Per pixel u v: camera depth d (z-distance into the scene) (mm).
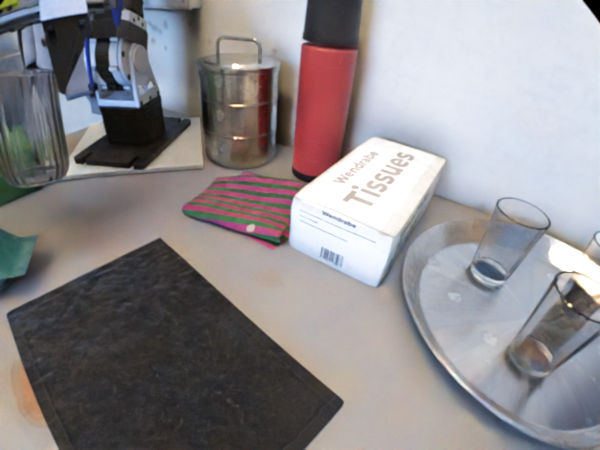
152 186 469
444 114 443
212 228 402
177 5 537
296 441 217
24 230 373
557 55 332
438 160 440
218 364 258
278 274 348
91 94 698
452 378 265
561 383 260
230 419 225
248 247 379
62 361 245
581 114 349
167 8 552
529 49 346
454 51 394
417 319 284
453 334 300
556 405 243
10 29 241
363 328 301
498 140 421
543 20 320
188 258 357
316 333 293
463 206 486
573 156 377
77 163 491
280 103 577
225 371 254
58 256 344
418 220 436
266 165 545
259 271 349
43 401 218
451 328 305
